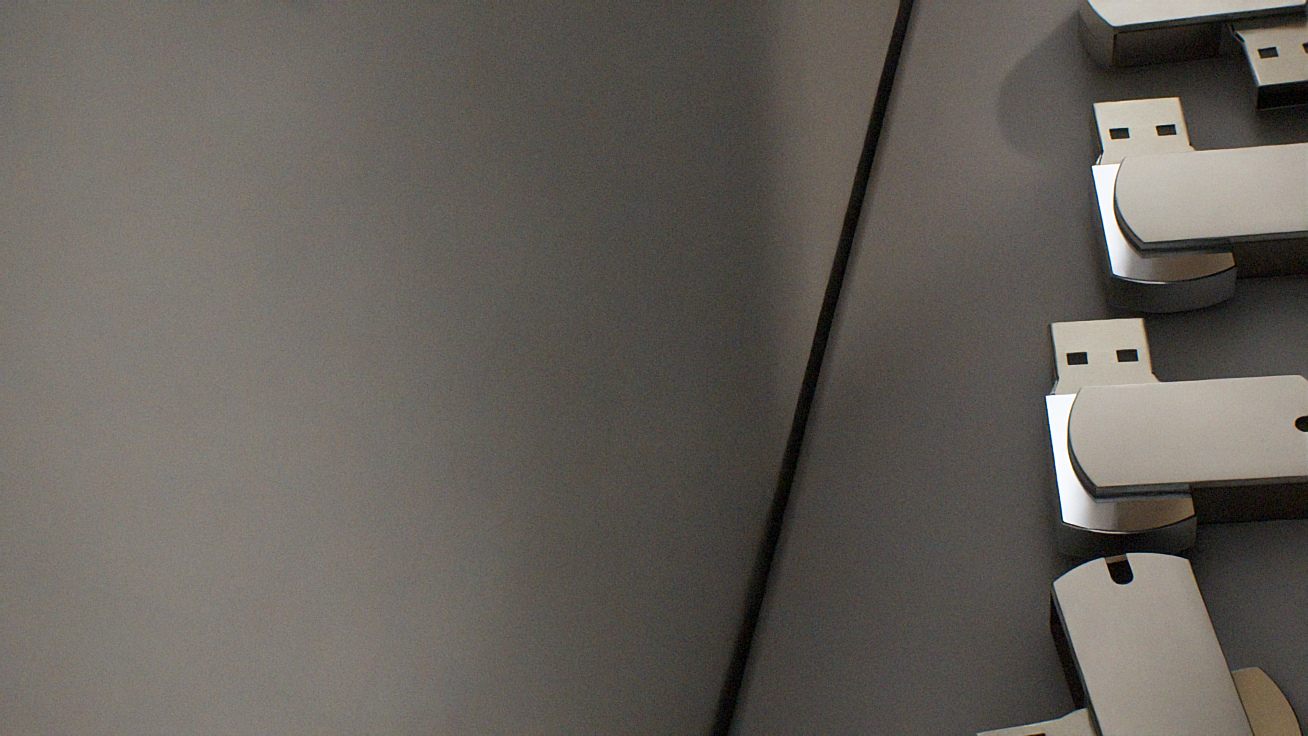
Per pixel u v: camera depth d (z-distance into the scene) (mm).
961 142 394
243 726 174
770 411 349
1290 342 365
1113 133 384
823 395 365
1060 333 360
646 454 281
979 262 378
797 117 344
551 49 227
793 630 340
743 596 345
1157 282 364
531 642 244
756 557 351
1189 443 344
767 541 358
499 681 234
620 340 264
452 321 209
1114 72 400
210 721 169
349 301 185
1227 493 348
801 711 332
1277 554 343
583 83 239
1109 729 317
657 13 263
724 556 330
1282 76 389
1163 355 365
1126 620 327
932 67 404
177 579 161
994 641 337
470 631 224
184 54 153
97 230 144
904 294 375
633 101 258
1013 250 379
